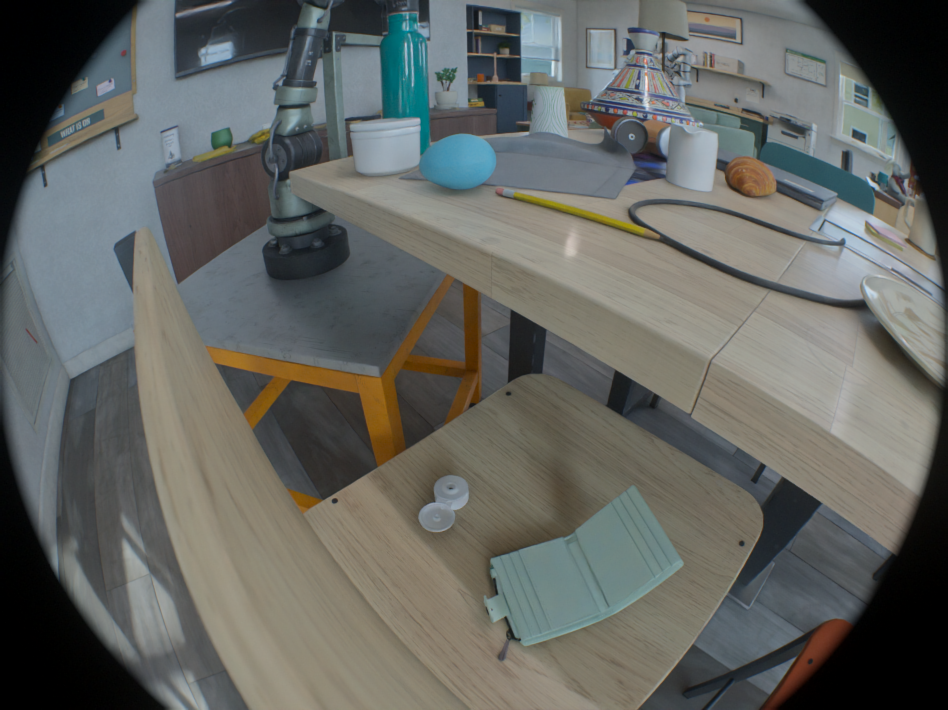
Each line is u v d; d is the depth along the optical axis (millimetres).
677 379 209
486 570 389
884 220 1208
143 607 619
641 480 473
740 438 185
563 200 400
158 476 57
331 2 493
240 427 217
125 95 1026
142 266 136
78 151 991
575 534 402
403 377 1361
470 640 324
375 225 419
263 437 1132
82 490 855
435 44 1847
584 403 590
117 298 1401
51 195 971
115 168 1163
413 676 111
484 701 270
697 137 436
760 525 391
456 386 1323
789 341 199
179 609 648
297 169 655
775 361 185
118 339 1460
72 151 968
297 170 601
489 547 412
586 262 278
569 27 5201
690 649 604
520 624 325
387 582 376
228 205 1276
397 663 108
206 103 1320
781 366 181
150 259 150
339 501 459
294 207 679
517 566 377
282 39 1317
